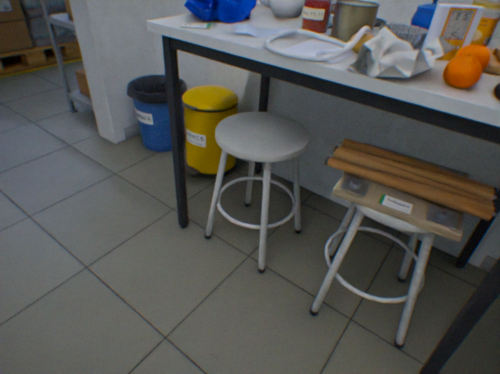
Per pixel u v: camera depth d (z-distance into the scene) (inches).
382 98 25.53
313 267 47.90
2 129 75.25
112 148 71.02
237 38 31.45
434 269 48.74
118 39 63.96
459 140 43.68
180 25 34.68
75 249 48.39
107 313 40.62
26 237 49.77
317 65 26.26
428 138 45.89
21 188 58.88
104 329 38.99
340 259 36.77
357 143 36.80
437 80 24.40
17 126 76.69
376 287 45.67
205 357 37.00
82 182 61.10
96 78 65.53
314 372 36.30
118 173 63.89
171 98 40.37
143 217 54.46
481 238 45.15
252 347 38.16
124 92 69.54
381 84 23.97
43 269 45.32
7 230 50.72
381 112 48.21
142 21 66.53
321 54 26.77
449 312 43.12
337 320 41.41
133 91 62.87
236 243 50.88
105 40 62.00
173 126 42.56
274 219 55.63
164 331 39.16
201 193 60.22
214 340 38.59
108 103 67.38
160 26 34.79
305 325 40.66
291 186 63.27
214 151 60.75
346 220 43.51
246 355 37.40
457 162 45.00
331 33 33.23
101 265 46.33
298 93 55.07
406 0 40.46
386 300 35.95
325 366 36.87
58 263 46.24
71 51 115.27
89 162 66.39
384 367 37.11
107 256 47.65
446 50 24.93
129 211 55.45
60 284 43.57
